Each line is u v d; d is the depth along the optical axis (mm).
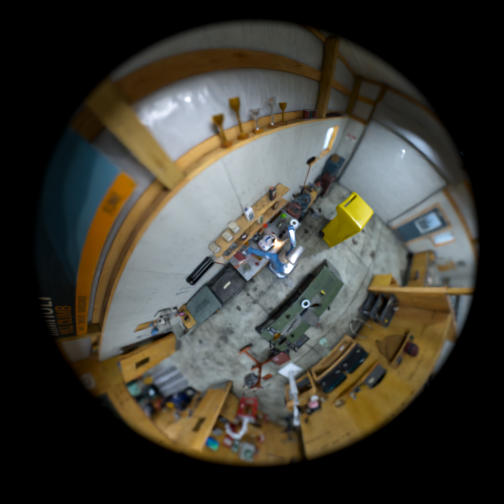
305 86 397
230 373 1784
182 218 739
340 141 1961
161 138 329
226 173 759
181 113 286
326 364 1388
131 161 279
